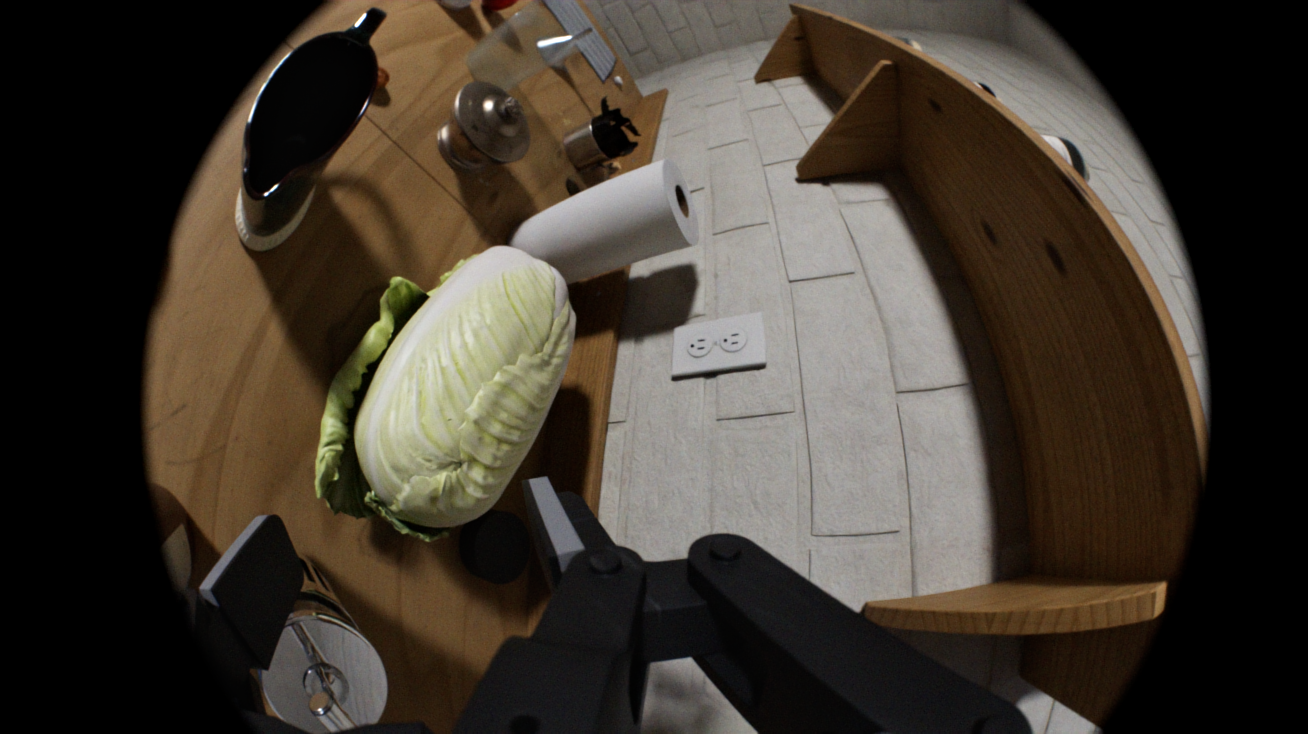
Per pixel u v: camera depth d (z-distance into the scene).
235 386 0.103
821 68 0.535
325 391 0.183
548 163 0.462
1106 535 0.089
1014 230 0.174
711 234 0.492
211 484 0.076
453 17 0.206
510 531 0.330
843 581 0.267
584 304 0.508
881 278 0.353
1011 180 0.151
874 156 0.383
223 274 0.080
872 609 0.226
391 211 0.230
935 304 0.314
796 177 0.468
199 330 0.067
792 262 0.411
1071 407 0.141
